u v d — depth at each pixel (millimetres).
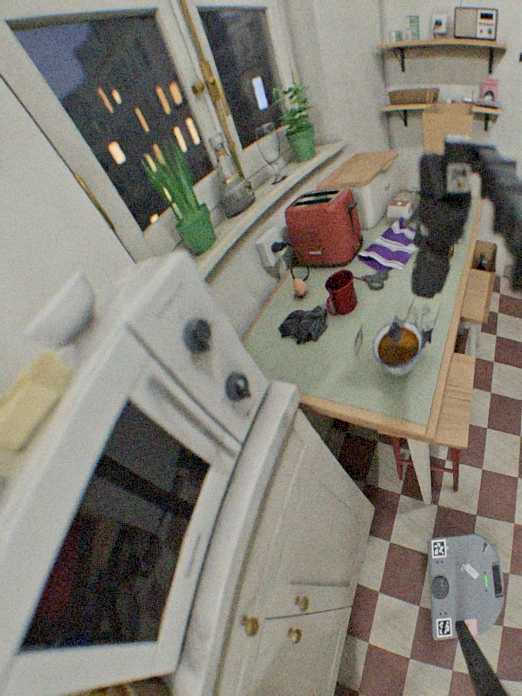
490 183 245
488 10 652
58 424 90
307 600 521
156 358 190
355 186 780
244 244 598
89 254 188
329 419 1347
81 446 104
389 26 811
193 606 249
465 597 900
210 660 226
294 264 828
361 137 1046
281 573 457
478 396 1477
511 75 939
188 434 245
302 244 734
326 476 635
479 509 1206
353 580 912
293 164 760
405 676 883
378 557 1101
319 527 633
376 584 1049
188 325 216
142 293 164
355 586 943
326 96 711
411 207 889
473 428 1390
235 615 320
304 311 692
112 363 131
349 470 1277
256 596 381
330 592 710
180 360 220
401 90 1080
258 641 369
